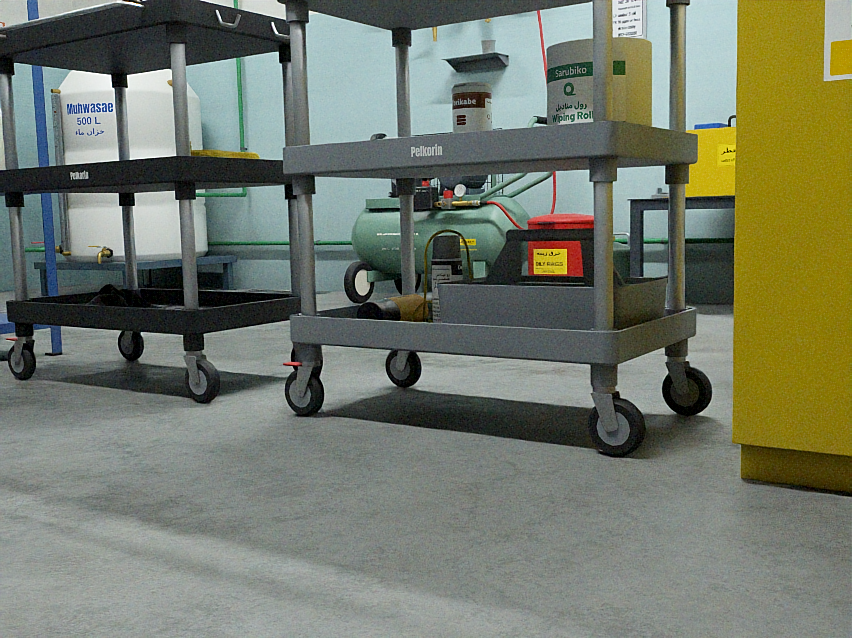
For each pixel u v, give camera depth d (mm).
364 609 1003
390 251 4405
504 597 1025
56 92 5047
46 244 2949
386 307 1945
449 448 1680
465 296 1796
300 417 1972
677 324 1790
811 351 1331
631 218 3651
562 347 1597
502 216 4108
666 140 1698
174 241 5175
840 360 1311
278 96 5317
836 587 1029
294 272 2421
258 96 5400
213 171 2137
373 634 943
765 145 1335
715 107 3977
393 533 1240
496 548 1175
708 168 3499
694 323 1873
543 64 4393
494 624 959
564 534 1219
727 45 3922
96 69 2638
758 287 1362
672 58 1820
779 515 1272
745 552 1139
